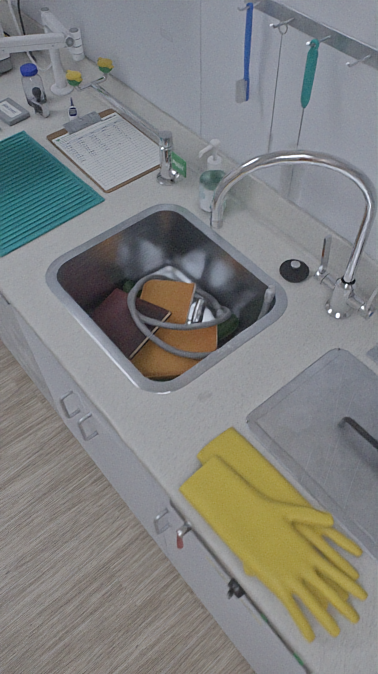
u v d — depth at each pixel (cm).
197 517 91.9
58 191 140.8
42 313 117.9
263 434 100.3
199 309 130.7
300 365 109.3
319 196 115.1
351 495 93.2
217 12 109.7
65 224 134.0
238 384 106.9
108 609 165.5
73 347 112.5
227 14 107.8
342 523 90.7
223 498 89.3
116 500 185.0
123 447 118.8
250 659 141.0
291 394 104.8
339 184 108.7
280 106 109.9
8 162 148.1
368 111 94.1
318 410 102.8
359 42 88.0
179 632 161.7
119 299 139.0
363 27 86.4
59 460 193.7
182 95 134.2
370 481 94.6
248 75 108.8
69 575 171.3
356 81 92.7
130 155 149.0
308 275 123.3
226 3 106.5
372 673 78.6
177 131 142.7
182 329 124.3
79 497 185.8
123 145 151.7
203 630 161.9
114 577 170.8
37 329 115.4
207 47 117.6
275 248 128.4
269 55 105.0
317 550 88.6
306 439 99.4
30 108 163.7
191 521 91.9
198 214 135.6
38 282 123.1
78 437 180.4
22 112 159.6
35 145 152.4
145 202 138.4
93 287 137.9
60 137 154.2
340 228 115.3
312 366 108.8
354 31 88.0
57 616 164.6
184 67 127.6
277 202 125.7
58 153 150.7
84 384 107.3
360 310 110.0
